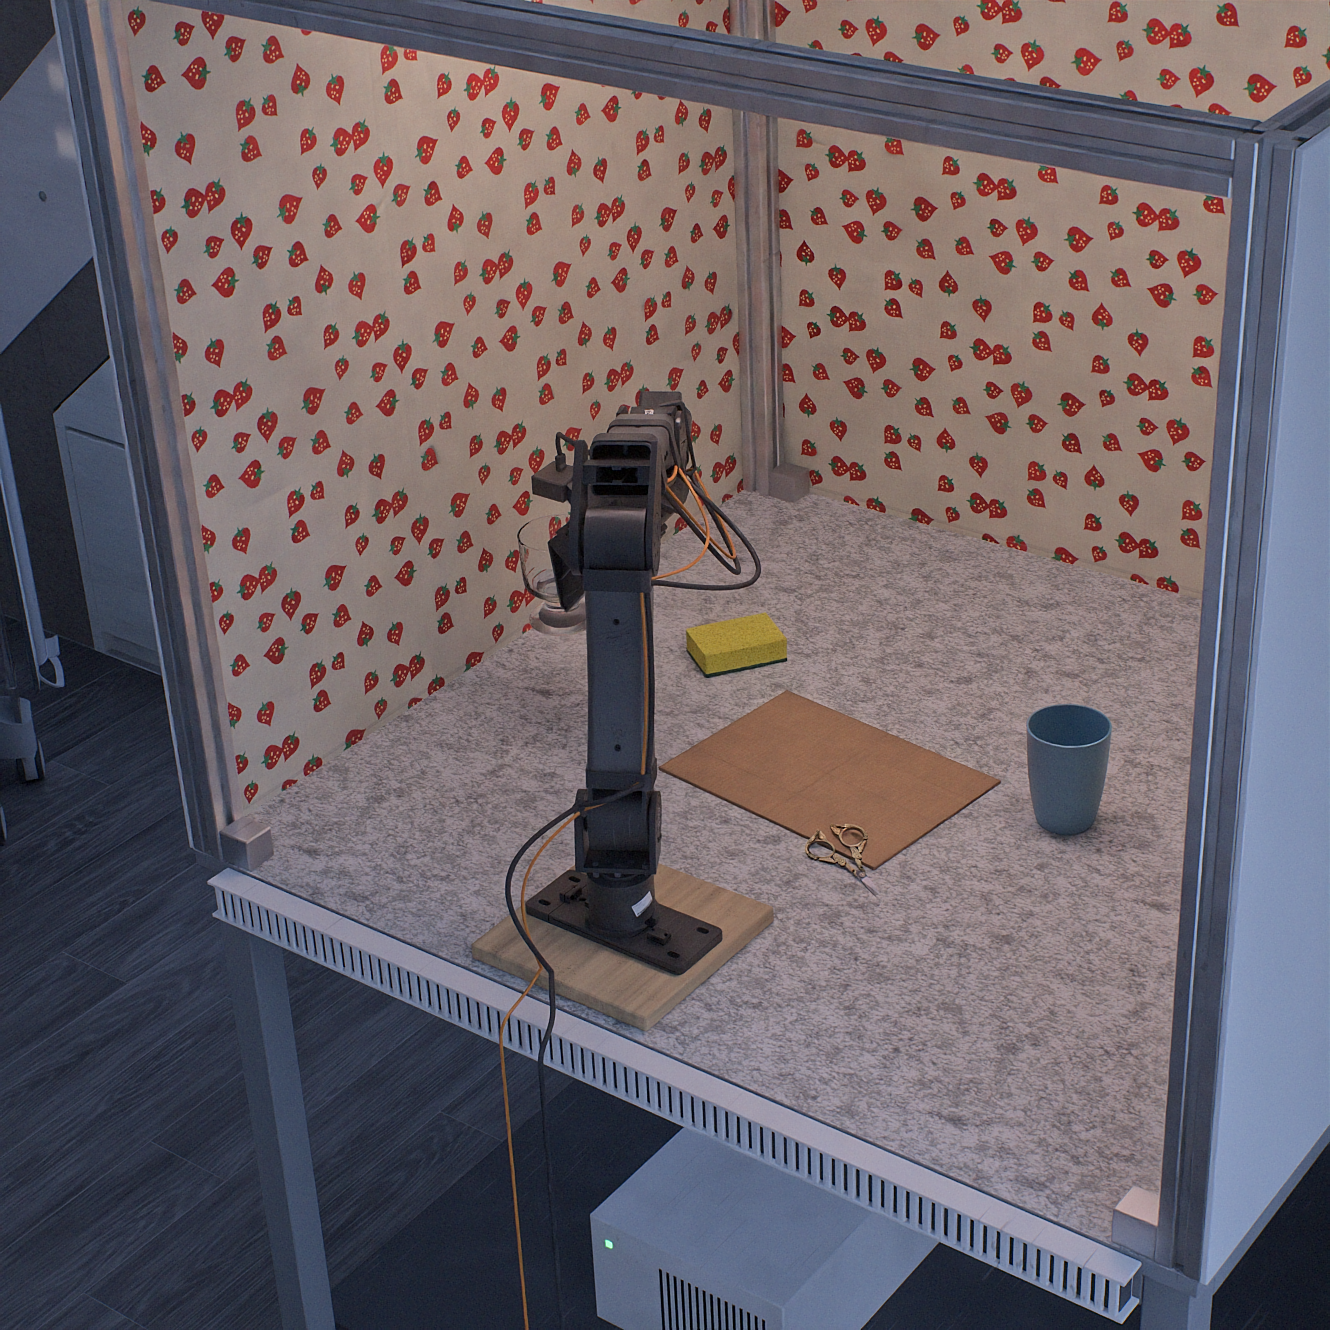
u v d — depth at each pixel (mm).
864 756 2735
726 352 3203
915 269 3056
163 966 4013
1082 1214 2111
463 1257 3075
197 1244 3459
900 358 3126
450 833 2649
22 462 4800
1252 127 1613
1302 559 1763
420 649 2862
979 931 2459
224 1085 3750
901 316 3098
